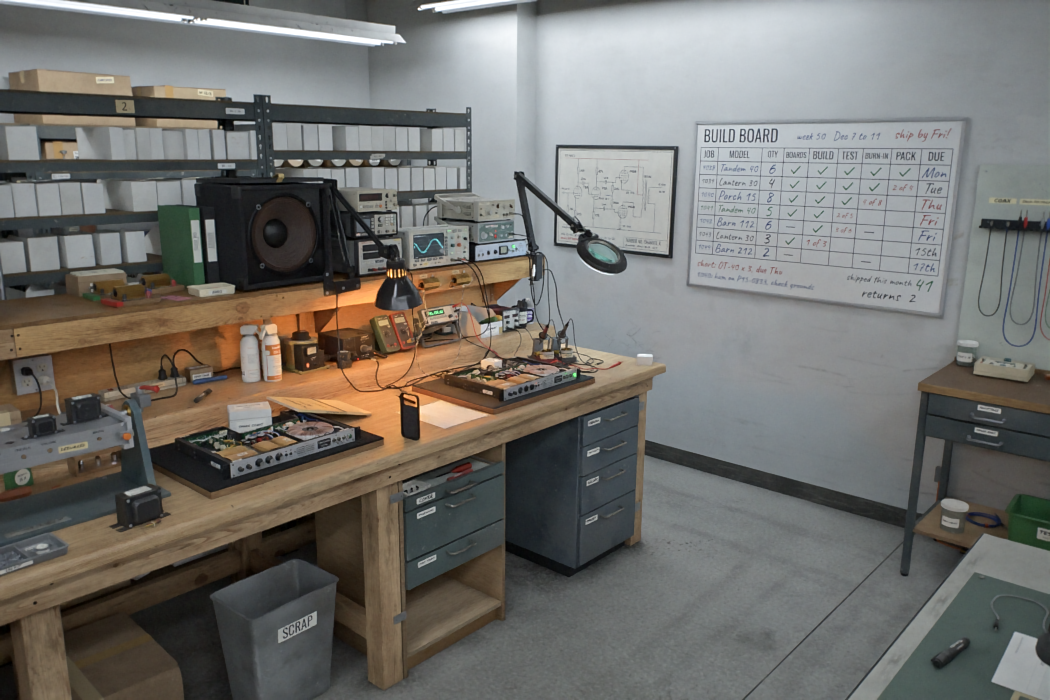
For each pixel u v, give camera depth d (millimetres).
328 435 2659
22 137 2873
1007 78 3676
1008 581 1931
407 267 3631
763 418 4721
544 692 2971
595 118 5126
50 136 4214
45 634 2063
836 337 4369
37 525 2144
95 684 2604
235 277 3068
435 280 3665
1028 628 1735
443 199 4011
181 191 3331
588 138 5184
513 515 3925
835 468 4492
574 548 3705
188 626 3360
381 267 3495
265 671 2723
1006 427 3408
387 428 2949
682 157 4782
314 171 3760
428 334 4007
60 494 2336
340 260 3496
